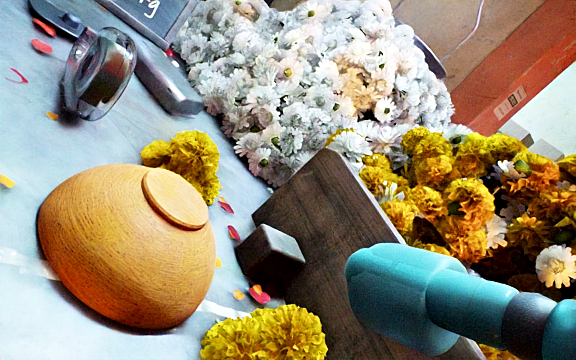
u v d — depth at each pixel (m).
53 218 0.229
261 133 0.579
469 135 0.529
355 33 0.686
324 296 0.352
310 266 0.375
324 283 0.357
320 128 0.577
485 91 2.200
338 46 0.671
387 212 0.378
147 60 0.492
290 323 0.264
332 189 0.393
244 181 0.518
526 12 2.216
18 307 0.197
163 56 0.533
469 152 0.482
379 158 0.527
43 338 0.195
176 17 0.643
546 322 0.074
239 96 0.616
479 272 0.465
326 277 0.358
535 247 0.414
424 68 0.714
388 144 0.561
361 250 0.109
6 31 0.363
